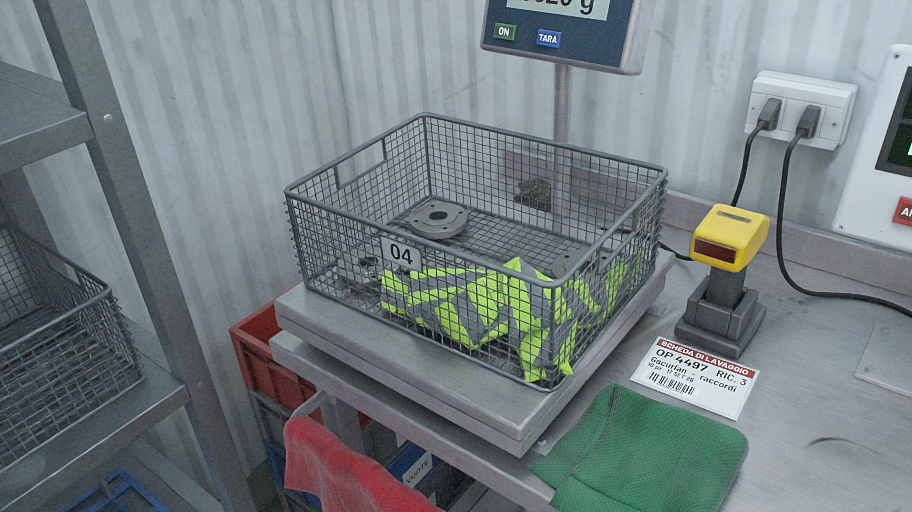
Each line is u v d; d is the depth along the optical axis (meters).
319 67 1.503
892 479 0.733
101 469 1.291
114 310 0.864
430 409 0.819
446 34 1.316
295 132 1.497
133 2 1.144
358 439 1.118
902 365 0.861
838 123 0.910
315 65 1.492
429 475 1.664
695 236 0.815
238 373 1.589
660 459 0.760
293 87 1.455
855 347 0.905
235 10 1.291
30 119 0.698
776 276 1.042
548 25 0.917
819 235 1.023
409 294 0.827
